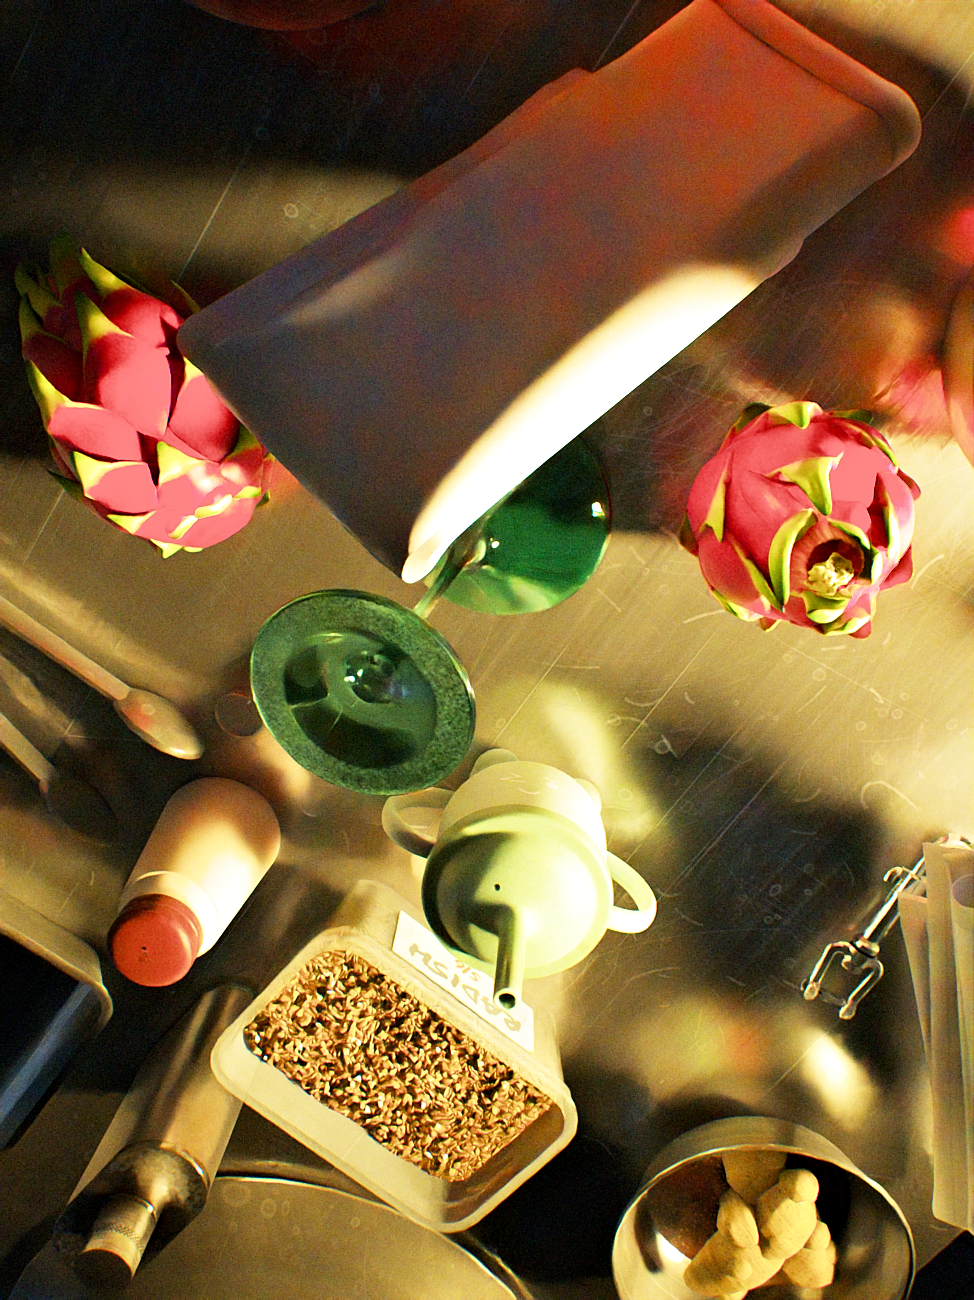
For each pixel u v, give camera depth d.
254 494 0.457
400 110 0.464
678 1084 0.616
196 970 0.615
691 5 0.402
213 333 0.394
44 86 0.471
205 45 0.462
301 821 0.579
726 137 0.380
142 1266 0.525
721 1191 0.620
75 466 0.429
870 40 0.443
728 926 0.581
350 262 0.384
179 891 0.498
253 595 0.540
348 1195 0.651
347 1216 0.651
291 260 0.401
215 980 0.616
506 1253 0.666
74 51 0.466
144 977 0.485
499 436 0.350
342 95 0.464
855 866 0.564
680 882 0.574
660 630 0.531
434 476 0.349
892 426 0.492
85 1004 0.604
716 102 0.387
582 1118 0.629
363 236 0.406
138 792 0.580
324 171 0.474
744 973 0.590
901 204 0.462
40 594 0.548
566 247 0.377
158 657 0.554
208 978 0.616
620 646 0.535
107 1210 0.504
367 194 0.476
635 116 0.388
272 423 0.373
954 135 0.452
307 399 0.372
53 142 0.478
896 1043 0.597
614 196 0.381
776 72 0.386
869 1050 0.600
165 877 0.499
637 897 0.535
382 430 0.362
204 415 0.436
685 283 0.360
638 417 0.498
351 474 0.358
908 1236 0.566
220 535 0.470
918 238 0.466
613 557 0.520
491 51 0.455
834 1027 0.596
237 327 0.395
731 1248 0.588
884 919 0.561
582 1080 0.620
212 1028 0.579
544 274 0.374
